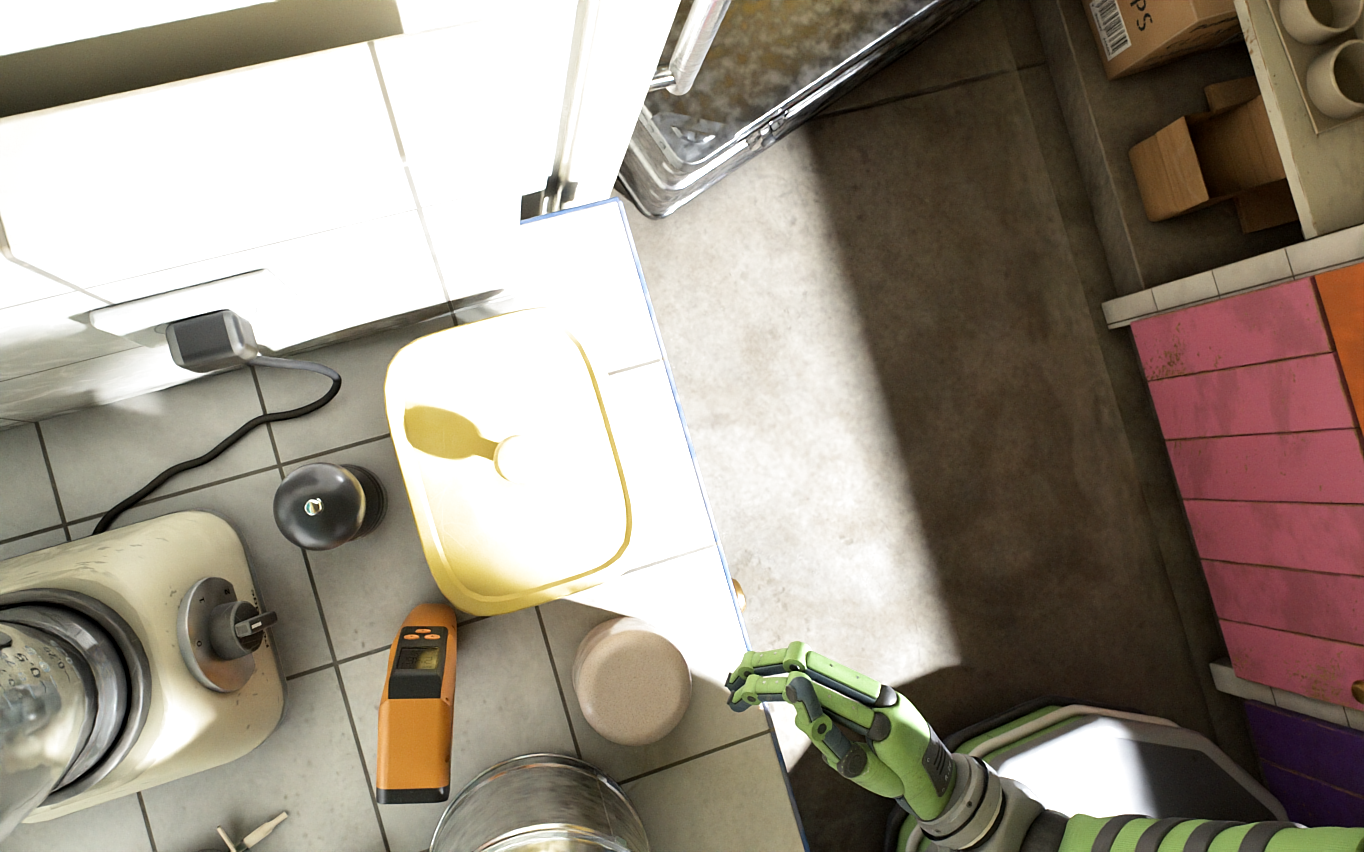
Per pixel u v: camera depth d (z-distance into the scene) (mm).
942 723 1761
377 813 774
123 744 607
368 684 780
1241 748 1847
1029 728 1597
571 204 919
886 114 1823
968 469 1801
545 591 732
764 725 826
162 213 410
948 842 721
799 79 1431
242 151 416
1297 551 1531
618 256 834
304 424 786
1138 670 1825
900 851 1613
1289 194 1829
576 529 738
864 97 1818
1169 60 1802
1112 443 1848
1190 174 1658
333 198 443
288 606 775
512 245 630
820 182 1794
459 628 793
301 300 613
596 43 582
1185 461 1724
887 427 1783
